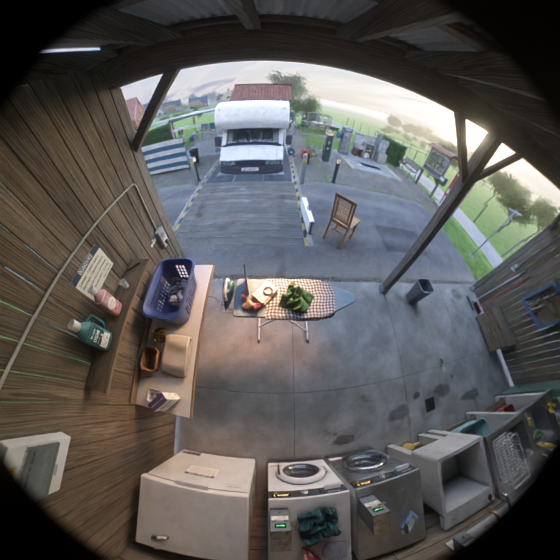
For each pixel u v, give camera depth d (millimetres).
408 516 519
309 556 418
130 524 476
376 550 420
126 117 722
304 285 1684
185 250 3074
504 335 1700
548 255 1158
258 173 4957
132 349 1093
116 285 969
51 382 413
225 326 2328
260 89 8385
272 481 940
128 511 515
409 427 1510
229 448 1457
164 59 481
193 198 4113
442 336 2224
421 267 3090
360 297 2642
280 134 4636
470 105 524
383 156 6655
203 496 676
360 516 571
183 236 3289
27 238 353
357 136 6458
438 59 404
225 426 1609
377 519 468
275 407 1777
